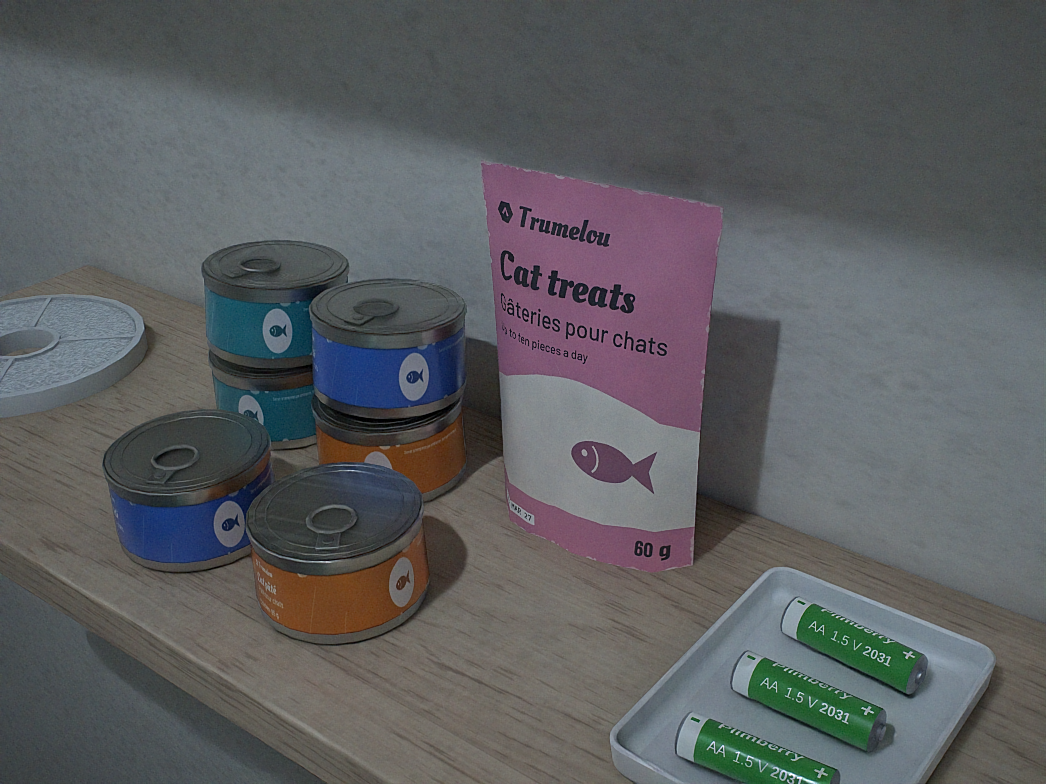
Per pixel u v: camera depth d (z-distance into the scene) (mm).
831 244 444
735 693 418
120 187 719
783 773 368
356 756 401
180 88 646
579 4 471
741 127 448
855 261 441
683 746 383
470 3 503
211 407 608
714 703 414
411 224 577
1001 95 387
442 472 527
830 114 424
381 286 535
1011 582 453
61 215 773
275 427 562
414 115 548
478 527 511
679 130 465
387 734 409
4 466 564
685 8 443
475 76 517
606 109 482
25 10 707
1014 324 413
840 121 423
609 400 455
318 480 474
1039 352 412
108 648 998
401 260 592
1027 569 447
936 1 388
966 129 398
